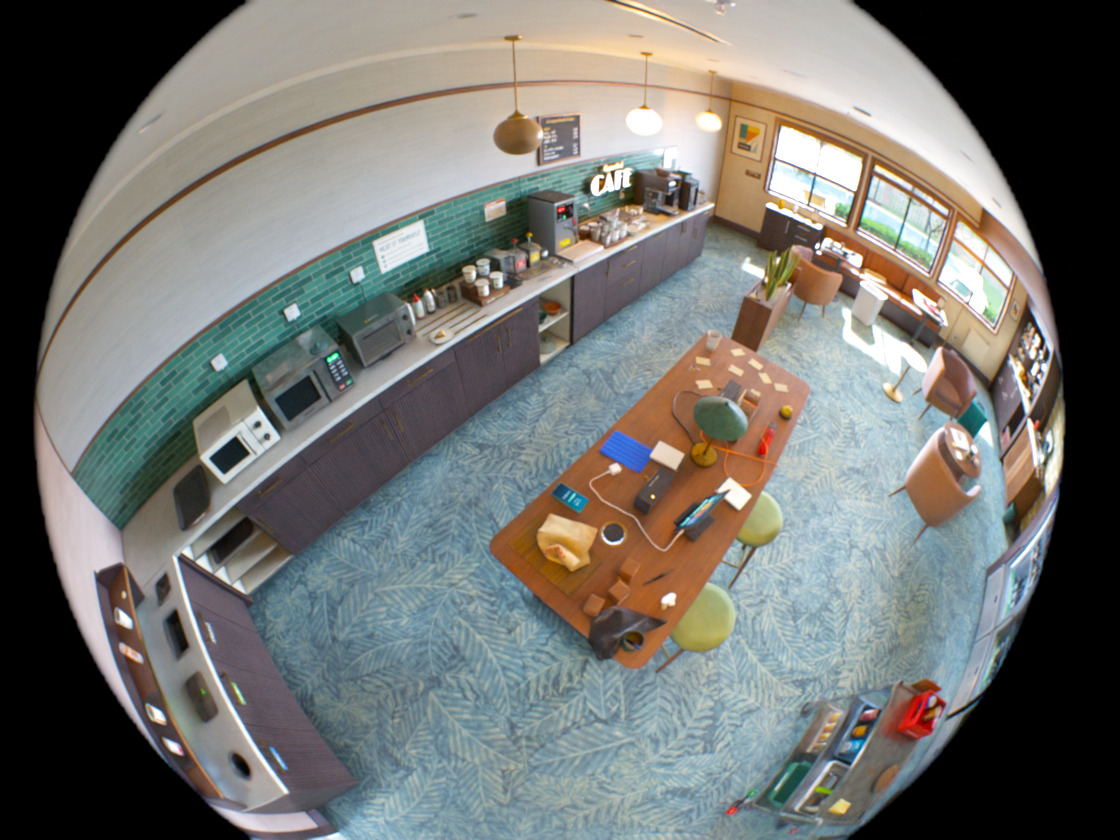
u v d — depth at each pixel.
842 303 4.526
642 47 1.971
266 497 1.892
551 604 1.397
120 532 1.377
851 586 2.082
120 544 1.306
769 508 1.869
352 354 2.290
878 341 3.964
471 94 2.044
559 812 1.348
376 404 2.273
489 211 2.801
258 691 1.315
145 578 1.237
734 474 1.750
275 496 1.945
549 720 1.749
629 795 1.401
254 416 1.714
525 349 3.150
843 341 3.915
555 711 1.786
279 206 1.625
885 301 4.189
